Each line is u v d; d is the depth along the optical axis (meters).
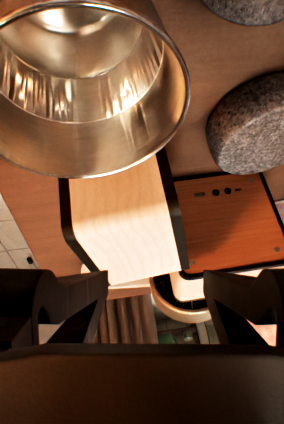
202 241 0.291
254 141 0.246
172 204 0.190
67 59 0.182
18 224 0.347
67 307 0.109
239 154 0.256
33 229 0.358
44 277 0.092
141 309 2.269
